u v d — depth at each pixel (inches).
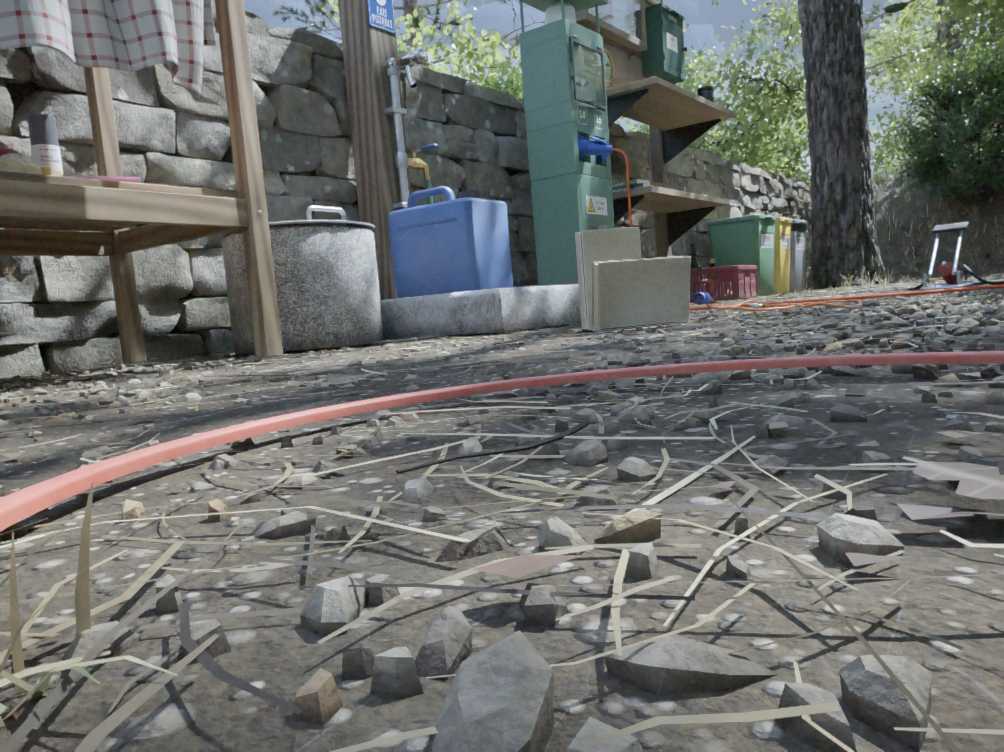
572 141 108.02
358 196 92.23
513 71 281.74
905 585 6.16
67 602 7.33
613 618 5.36
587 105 114.01
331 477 11.98
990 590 5.95
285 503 10.61
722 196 196.09
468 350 45.88
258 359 52.68
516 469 11.59
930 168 236.81
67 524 10.38
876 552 6.72
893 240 244.54
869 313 52.79
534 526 8.53
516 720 4.10
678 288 55.35
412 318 72.96
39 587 7.83
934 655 5.01
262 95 82.87
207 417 21.16
